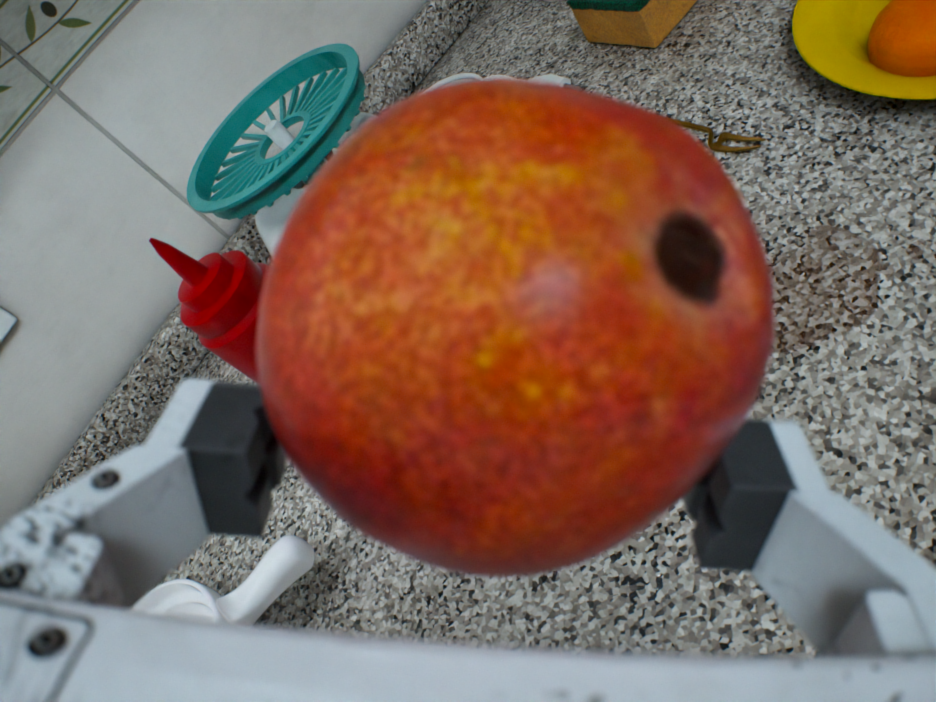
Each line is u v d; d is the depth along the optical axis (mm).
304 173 444
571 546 80
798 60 462
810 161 412
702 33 533
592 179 71
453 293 69
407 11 718
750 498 94
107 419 621
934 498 282
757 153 438
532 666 62
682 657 64
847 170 394
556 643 340
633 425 70
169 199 620
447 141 77
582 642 334
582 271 68
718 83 492
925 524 279
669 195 74
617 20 553
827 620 90
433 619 385
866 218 371
